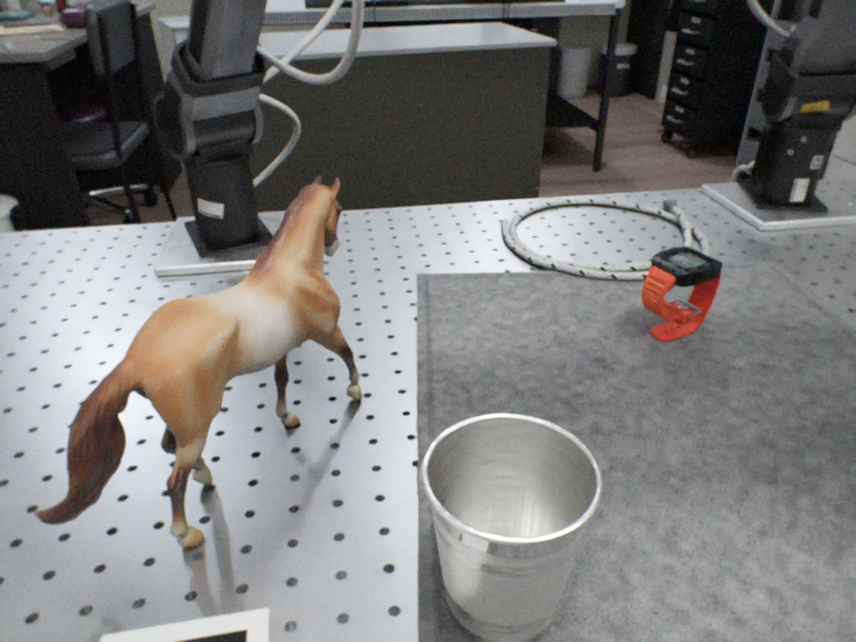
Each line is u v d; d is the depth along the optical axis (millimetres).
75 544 358
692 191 831
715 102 3208
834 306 577
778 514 368
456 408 451
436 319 554
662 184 3045
